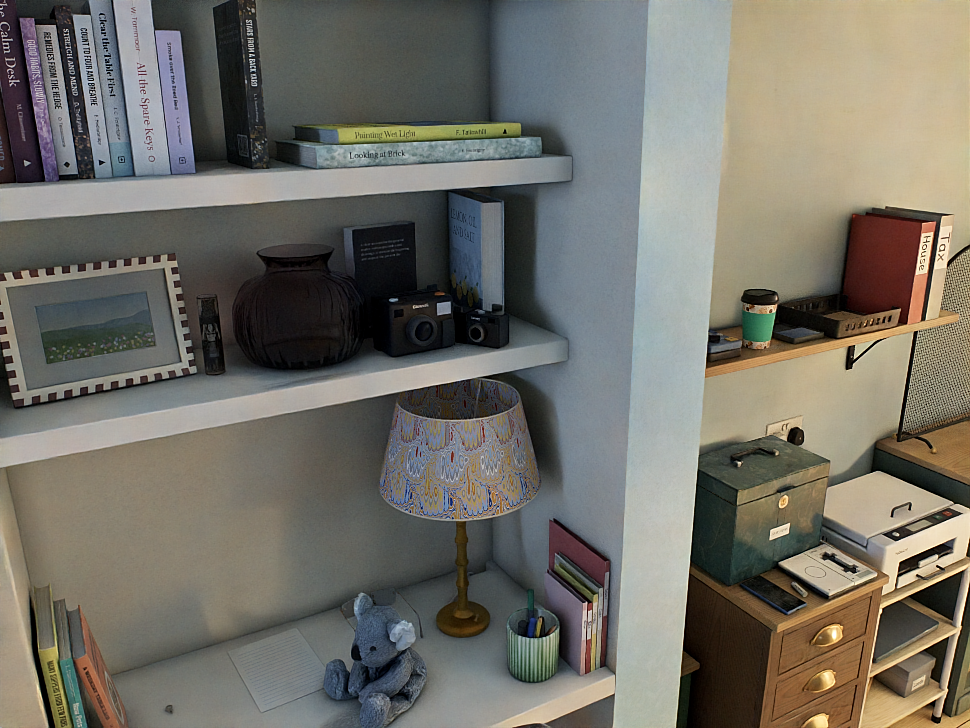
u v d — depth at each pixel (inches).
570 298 60.24
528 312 65.76
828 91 83.88
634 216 52.42
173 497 61.92
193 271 58.20
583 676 62.84
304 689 61.61
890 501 94.01
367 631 57.93
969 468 96.55
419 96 62.82
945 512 91.07
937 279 87.04
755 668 78.47
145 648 64.08
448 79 63.59
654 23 48.70
